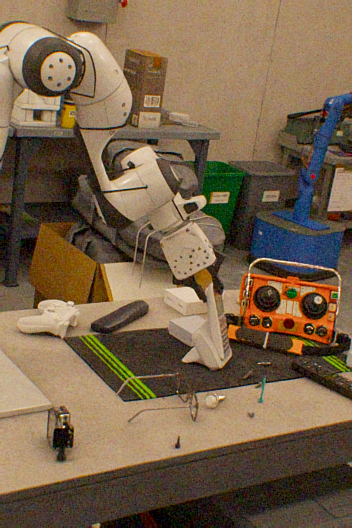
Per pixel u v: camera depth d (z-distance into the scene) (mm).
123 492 1720
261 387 2085
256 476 1905
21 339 2141
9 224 4777
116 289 3593
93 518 1701
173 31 5592
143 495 1750
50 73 1643
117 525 2221
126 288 3618
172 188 1957
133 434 1806
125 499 1728
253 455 1879
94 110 1802
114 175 3864
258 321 2364
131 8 5390
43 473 1636
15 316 2260
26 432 1757
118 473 1694
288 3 5979
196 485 1819
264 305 2364
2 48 1709
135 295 3627
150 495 1760
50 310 2187
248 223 5953
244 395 2035
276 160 6376
